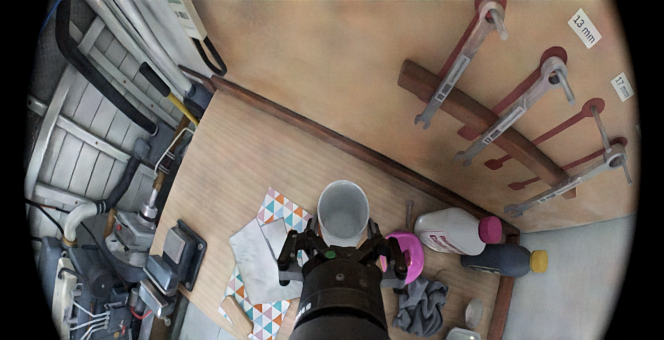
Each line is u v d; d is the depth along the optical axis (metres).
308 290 0.137
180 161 1.155
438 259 0.477
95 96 0.674
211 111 0.569
